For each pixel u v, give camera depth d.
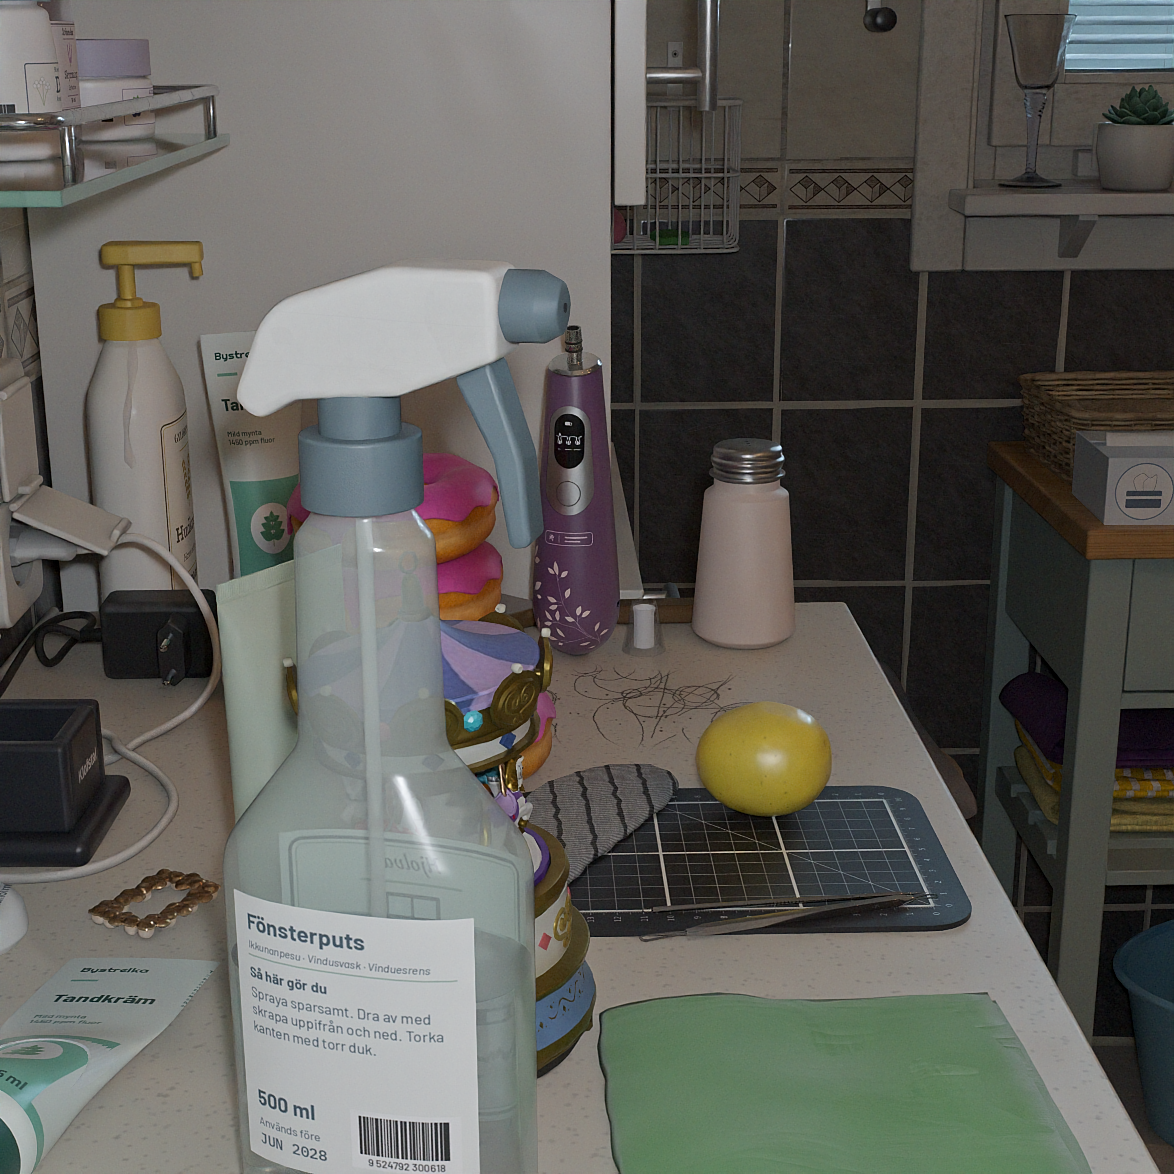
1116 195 1.838
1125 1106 2.095
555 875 0.573
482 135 1.022
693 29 1.871
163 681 0.908
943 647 2.073
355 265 1.040
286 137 1.019
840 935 0.677
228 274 1.040
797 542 2.033
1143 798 1.866
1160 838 1.844
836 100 1.896
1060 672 1.802
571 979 0.580
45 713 0.774
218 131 1.017
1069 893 1.769
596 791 0.791
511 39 1.007
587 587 0.955
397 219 1.034
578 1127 0.559
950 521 2.030
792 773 0.747
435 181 1.028
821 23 1.873
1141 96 1.854
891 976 0.648
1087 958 1.790
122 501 0.953
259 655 0.605
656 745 0.858
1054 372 1.961
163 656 0.922
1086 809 1.744
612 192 1.058
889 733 0.871
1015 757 1.980
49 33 0.760
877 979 0.646
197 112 1.014
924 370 1.981
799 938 0.675
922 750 0.851
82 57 0.879
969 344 1.974
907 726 0.880
